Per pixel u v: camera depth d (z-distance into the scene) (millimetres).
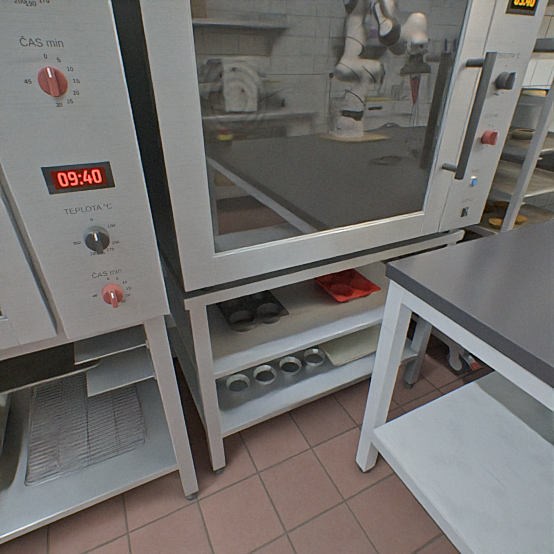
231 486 1149
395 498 1121
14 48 443
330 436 1305
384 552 997
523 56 856
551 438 1039
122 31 689
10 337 598
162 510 1086
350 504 1104
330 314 1196
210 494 1128
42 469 948
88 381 855
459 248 887
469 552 815
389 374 954
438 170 907
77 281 608
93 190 554
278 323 1153
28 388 1233
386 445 1017
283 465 1210
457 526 839
